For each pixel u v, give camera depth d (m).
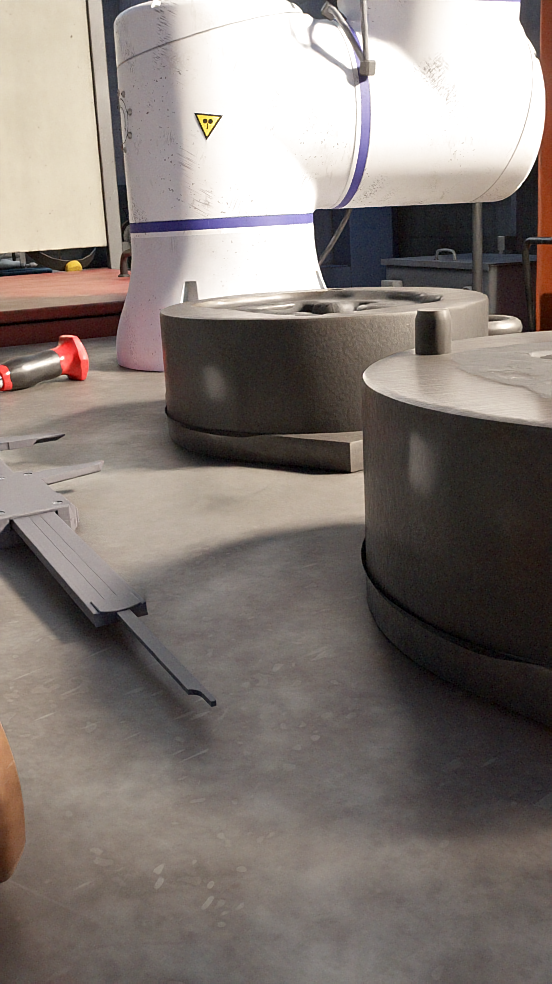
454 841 0.178
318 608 0.289
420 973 0.146
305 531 0.360
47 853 0.180
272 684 0.243
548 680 0.212
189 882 0.170
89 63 1.845
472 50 0.755
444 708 0.226
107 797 0.198
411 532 0.240
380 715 0.225
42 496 0.377
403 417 0.235
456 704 0.228
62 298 1.144
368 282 4.912
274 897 0.165
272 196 0.749
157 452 0.497
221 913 0.162
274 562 0.329
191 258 0.750
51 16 1.797
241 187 0.736
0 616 0.295
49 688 0.246
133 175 0.766
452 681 0.236
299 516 0.378
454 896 0.163
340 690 0.238
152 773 0.206
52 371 0.725
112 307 1.052
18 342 1.026
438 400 0.231
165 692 0.241
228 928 0.158
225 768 0.206
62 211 1.894
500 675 0.223
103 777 0.205
